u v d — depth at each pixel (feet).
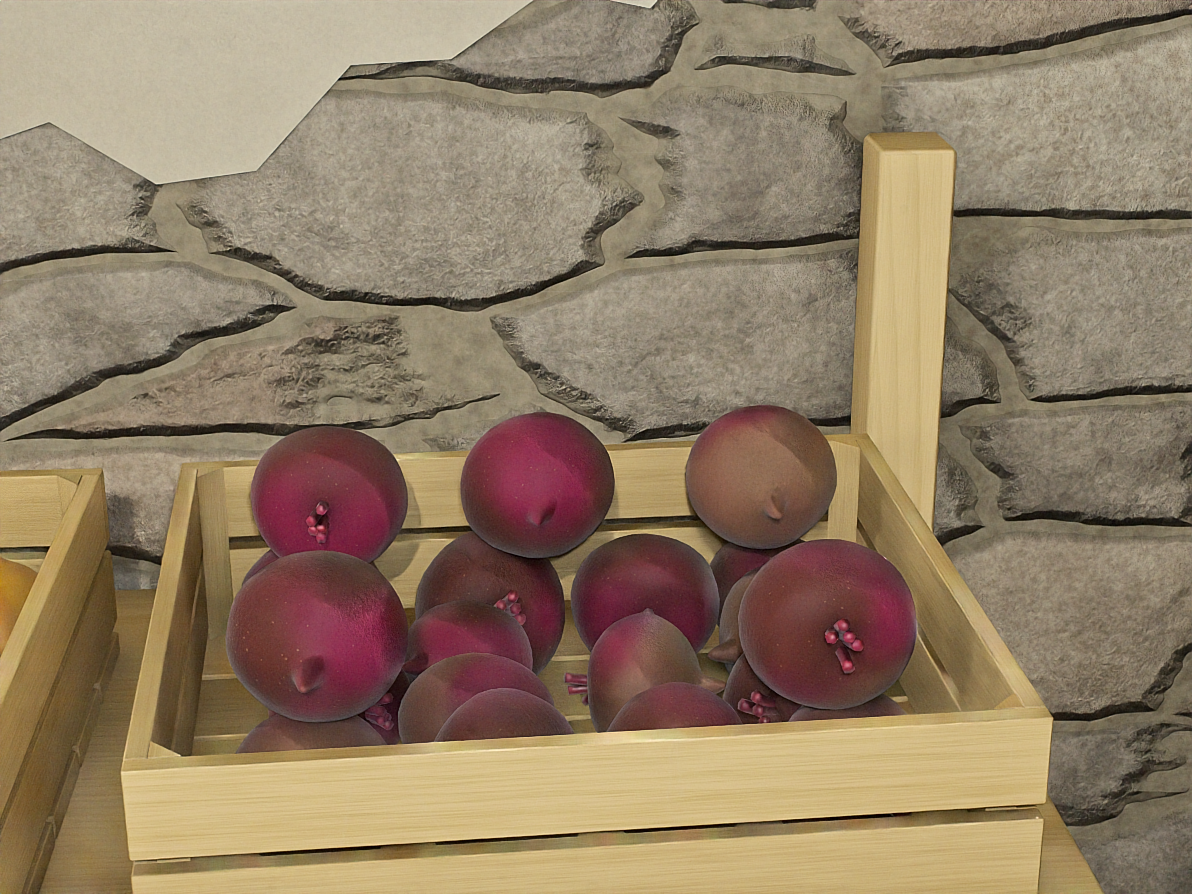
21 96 3.357
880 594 2.653
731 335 3.627
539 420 3.117
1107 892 4.134
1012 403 3.724
